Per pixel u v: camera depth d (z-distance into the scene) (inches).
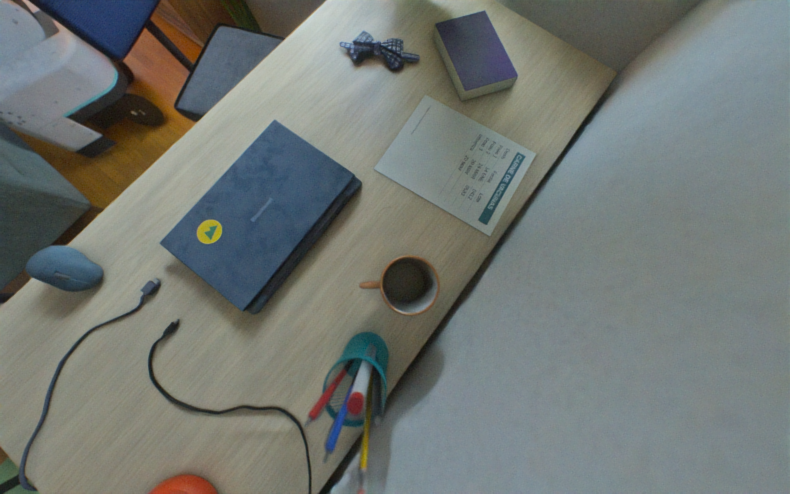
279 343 12.22
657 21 14.22
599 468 3.36
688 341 3.46
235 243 12.18
